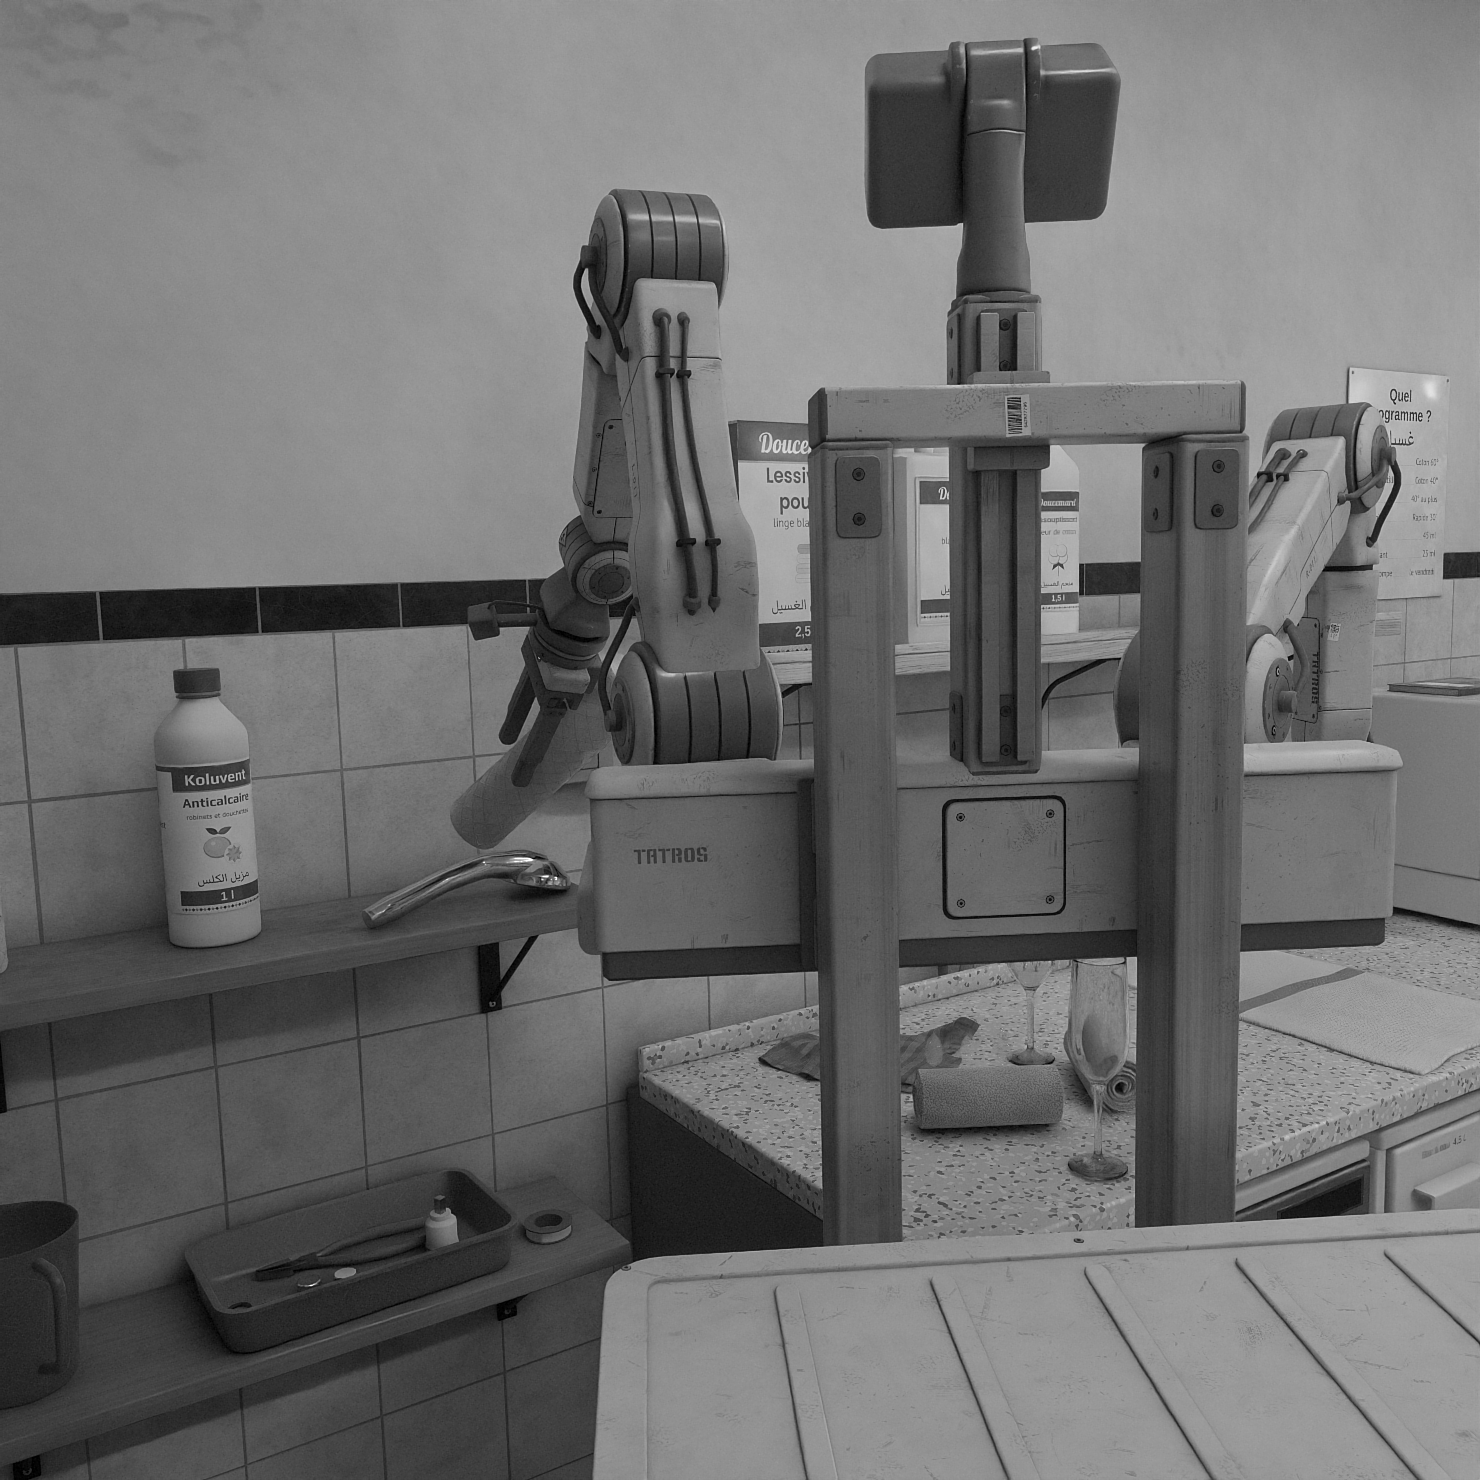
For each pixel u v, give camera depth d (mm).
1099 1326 639
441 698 1510
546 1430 1664
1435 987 1881
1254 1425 564
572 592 1189
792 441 1549
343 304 1416
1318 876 857
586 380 1074
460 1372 1596
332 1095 1483
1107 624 2063
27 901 1307
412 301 1454
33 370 1269
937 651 1602
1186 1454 547
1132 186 2009
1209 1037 785
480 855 1415
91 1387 1230
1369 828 855
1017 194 796
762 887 832
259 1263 1426
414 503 1475
